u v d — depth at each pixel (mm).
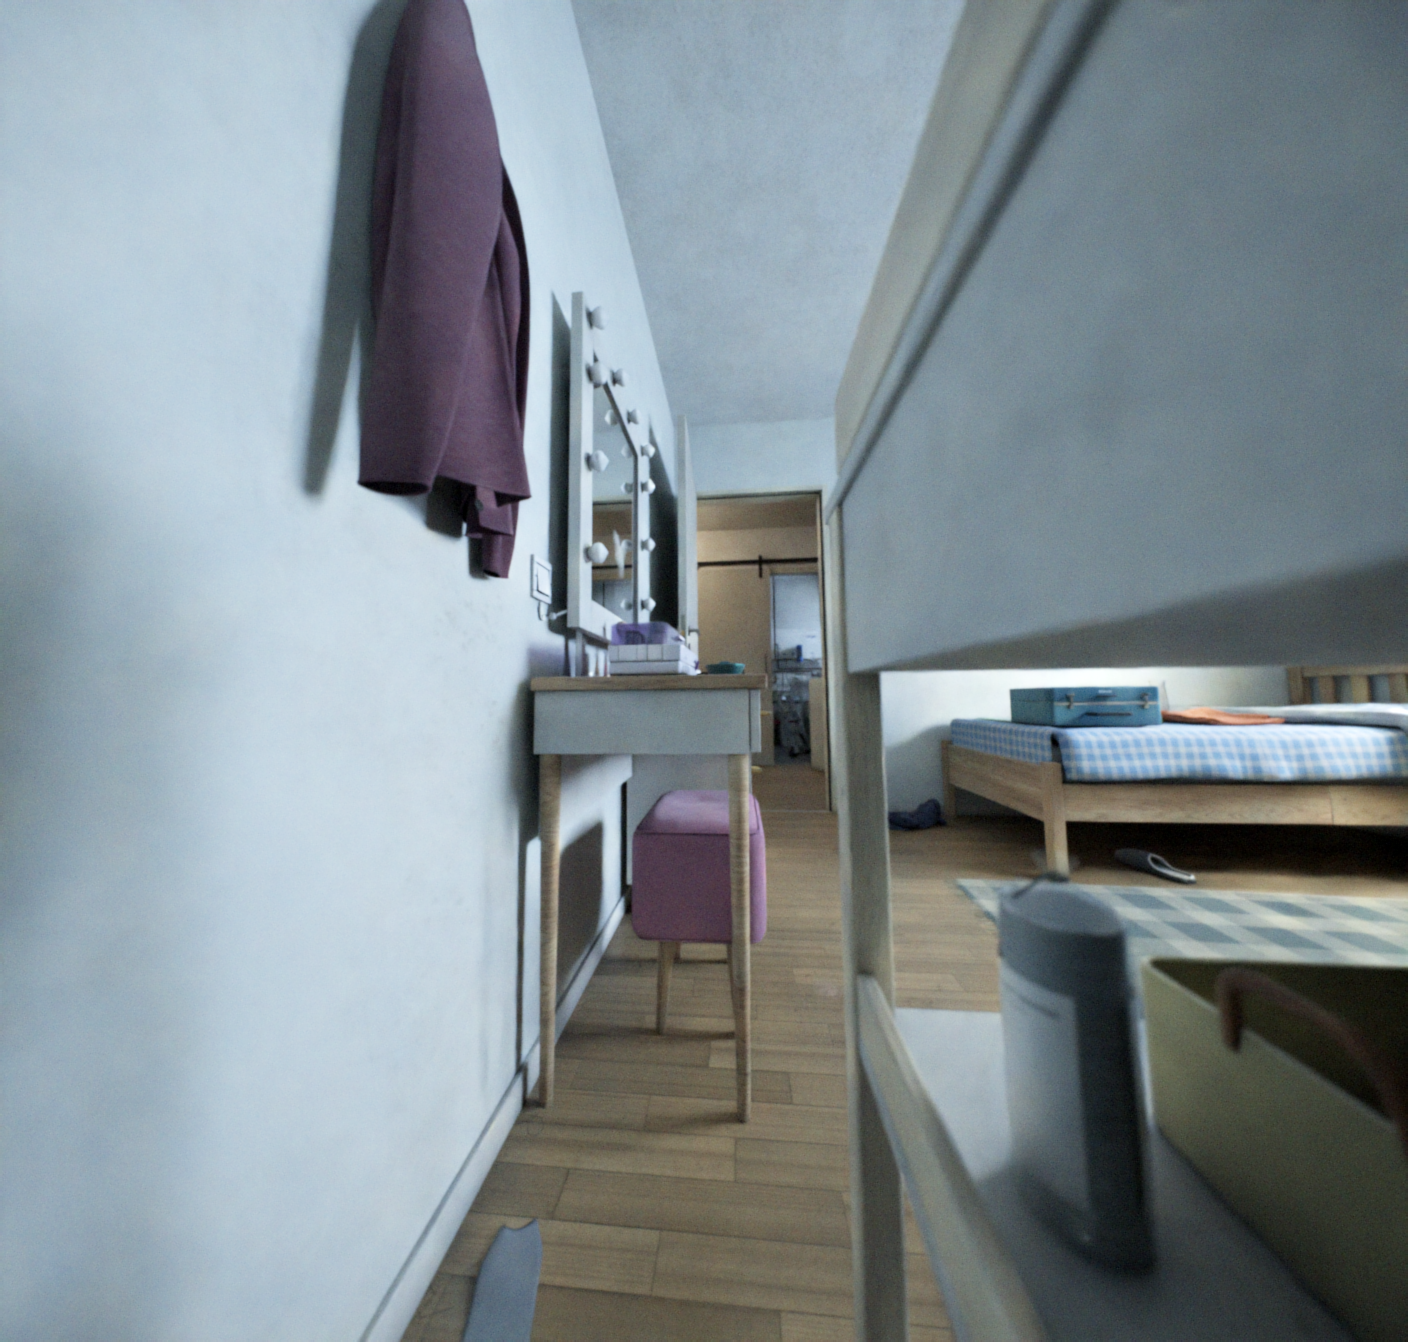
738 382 2665
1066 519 134
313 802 439
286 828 413
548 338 1019
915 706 2823
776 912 1542
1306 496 77
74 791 282
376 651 519
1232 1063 242
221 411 366
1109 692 1937
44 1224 267
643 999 1106
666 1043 964
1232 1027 239
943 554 213
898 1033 314
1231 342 89
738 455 3053
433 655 616
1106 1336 198
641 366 2050
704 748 829
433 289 482
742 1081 787
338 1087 461
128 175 312
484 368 577
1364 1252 191
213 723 357
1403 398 66
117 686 302
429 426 457
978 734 2414
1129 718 1922
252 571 387
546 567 966
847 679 403
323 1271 441
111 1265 294
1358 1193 193
